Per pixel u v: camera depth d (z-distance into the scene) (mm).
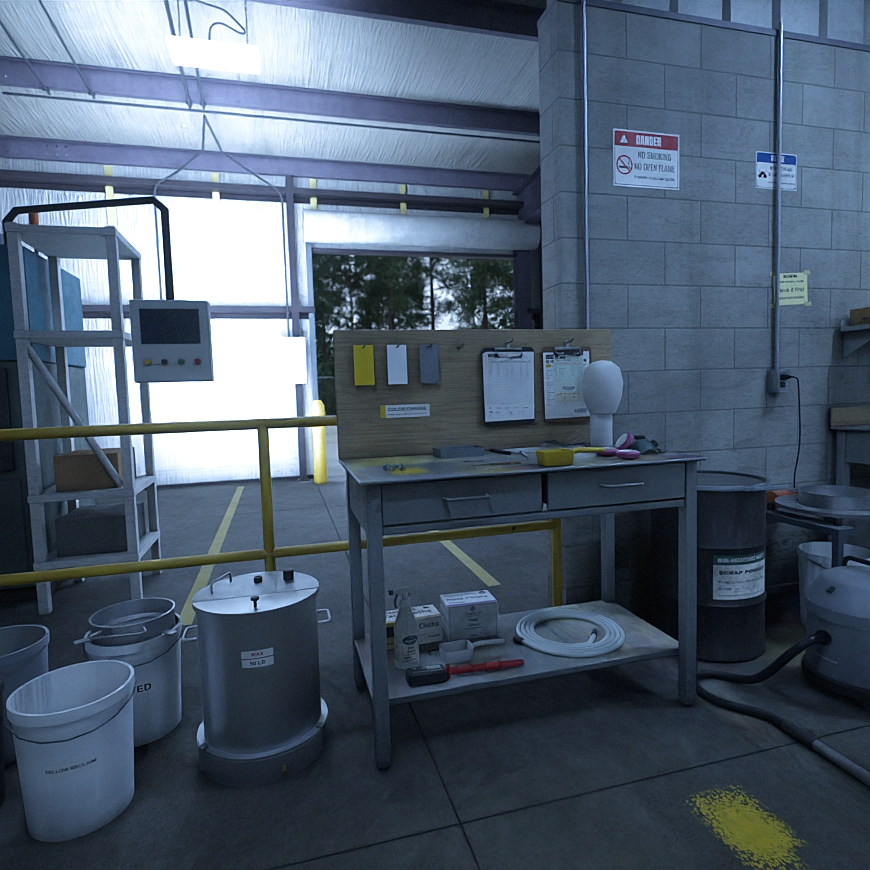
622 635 2146
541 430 2428
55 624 2977
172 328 3146
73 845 1492
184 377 3182
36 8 4574
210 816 1580
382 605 1712
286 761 1727
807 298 2962
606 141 2605
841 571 2079
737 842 1434
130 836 1516
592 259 2623
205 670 1732
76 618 3051
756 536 2334
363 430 2226
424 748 1850
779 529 3011
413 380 2267
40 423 3351
